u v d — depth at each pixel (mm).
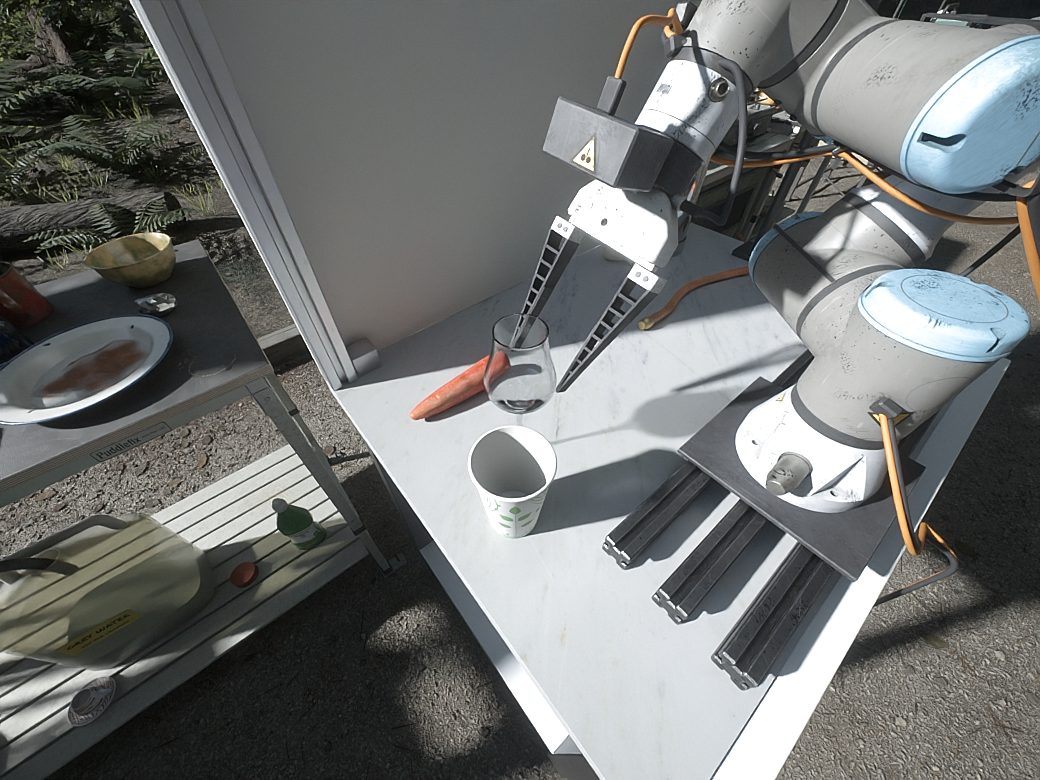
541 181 641
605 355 604
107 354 589
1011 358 1727
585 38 547
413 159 493
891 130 217
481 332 651
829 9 244
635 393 549
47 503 1377
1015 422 1493
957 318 263
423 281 606
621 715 315
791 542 404
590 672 335
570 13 513
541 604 371
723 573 358
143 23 299
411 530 910
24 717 836
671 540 409
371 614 1110
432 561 974
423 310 639
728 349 606
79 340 597
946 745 894
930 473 456
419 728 940
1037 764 869
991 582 1120
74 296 709
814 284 352
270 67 364
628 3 558
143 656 911
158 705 984
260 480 1214
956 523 1238
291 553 1058
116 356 585
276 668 1029
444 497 449
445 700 974
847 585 378
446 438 506
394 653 1045
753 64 255
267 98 375
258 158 364
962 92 186
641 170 244
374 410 542
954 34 204
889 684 971
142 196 2491
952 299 277
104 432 492
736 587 376
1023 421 1497
